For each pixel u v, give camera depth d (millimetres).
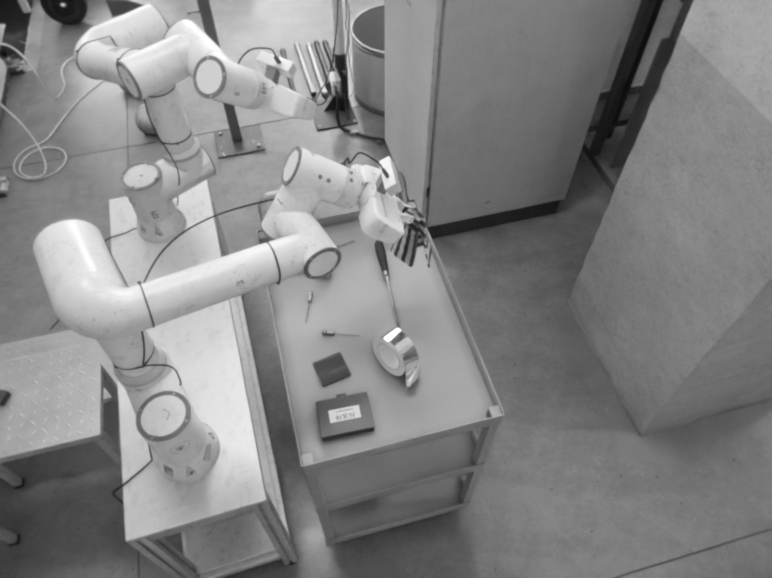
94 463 2114
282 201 1172
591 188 2890
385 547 1940
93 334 987
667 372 1906
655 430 2152
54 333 2198
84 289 975
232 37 3688
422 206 2509
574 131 2382
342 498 1576
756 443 2132
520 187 2564
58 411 1583
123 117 3243
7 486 2068
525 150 2395
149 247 1852
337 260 1162
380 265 1632
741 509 1999
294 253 1113
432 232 2675
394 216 1207
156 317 1013
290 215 1169
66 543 1957
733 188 1472
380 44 3353
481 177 2452
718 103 1460
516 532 1963
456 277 2582
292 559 1863
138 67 1126
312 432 1369
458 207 2562
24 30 3751
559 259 2634
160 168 1758
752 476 2063
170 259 1823
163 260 1821
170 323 1686
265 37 3684
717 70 1441
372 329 1530
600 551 1926
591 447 2130
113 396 1773
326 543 1803
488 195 2551
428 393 1423
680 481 2056
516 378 2294
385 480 1603
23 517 2007
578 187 2895
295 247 1116
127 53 1177
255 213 2815
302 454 1339
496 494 2037
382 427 1374
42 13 3873
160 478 1428
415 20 2053
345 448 1346
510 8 1879
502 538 1953
